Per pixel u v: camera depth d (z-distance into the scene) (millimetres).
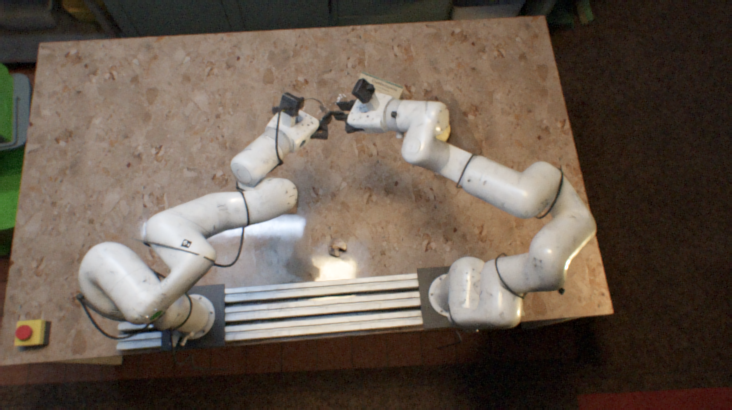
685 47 2784
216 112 1754
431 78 1818
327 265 1596
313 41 1854
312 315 1544
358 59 1835
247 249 1606
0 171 2351
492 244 1632
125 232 1613
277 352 2226
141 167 1683
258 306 1512
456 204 1671
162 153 1701
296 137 1202
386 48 1853
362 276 1588
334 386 2190
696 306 2339
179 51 1826
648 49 2774
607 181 2523
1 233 2002
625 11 2849
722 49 2786
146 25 2309
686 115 2651
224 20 2289
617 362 2252
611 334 2289
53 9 2484
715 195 2514
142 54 1818
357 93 1168
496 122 1770
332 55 1837
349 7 2245
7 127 2005
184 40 1841
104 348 1501
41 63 1796
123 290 916
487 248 1627
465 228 1646
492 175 1029
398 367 2221
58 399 2146
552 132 1763
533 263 1006
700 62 2756
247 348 2228
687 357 2266
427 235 1635
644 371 2243
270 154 1147
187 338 1463
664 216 2473
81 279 950
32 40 2506
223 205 1046
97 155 1692
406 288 1565
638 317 2316
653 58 2756
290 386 2185
